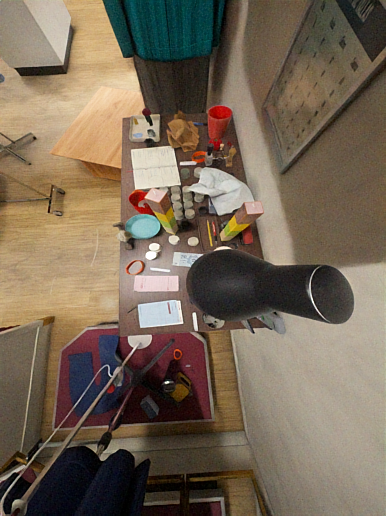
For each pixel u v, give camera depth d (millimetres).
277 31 349
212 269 149
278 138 374
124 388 873
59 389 930
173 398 847
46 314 1185
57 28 1726
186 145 602
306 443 391
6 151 1539
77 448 448
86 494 368
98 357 970
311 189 299
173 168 592
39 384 1030
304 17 265
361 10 191
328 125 249
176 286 484
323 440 332
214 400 1039
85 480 393
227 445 924
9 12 1401
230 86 672
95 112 1260
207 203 568
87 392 922
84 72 1865
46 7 1597
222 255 164
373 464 235
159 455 895
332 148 250
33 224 1374
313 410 354
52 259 1293
